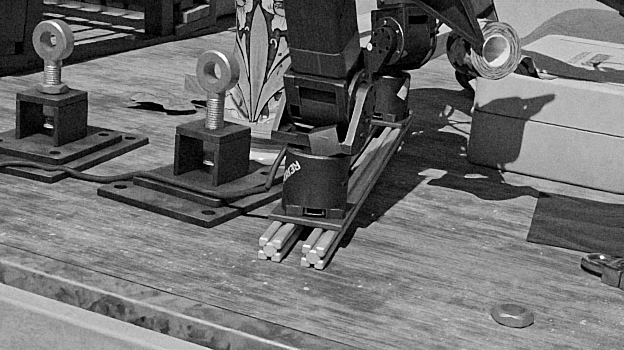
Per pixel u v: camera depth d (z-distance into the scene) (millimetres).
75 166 1089
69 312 792
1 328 813
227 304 805
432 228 1024
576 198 1163
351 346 756
